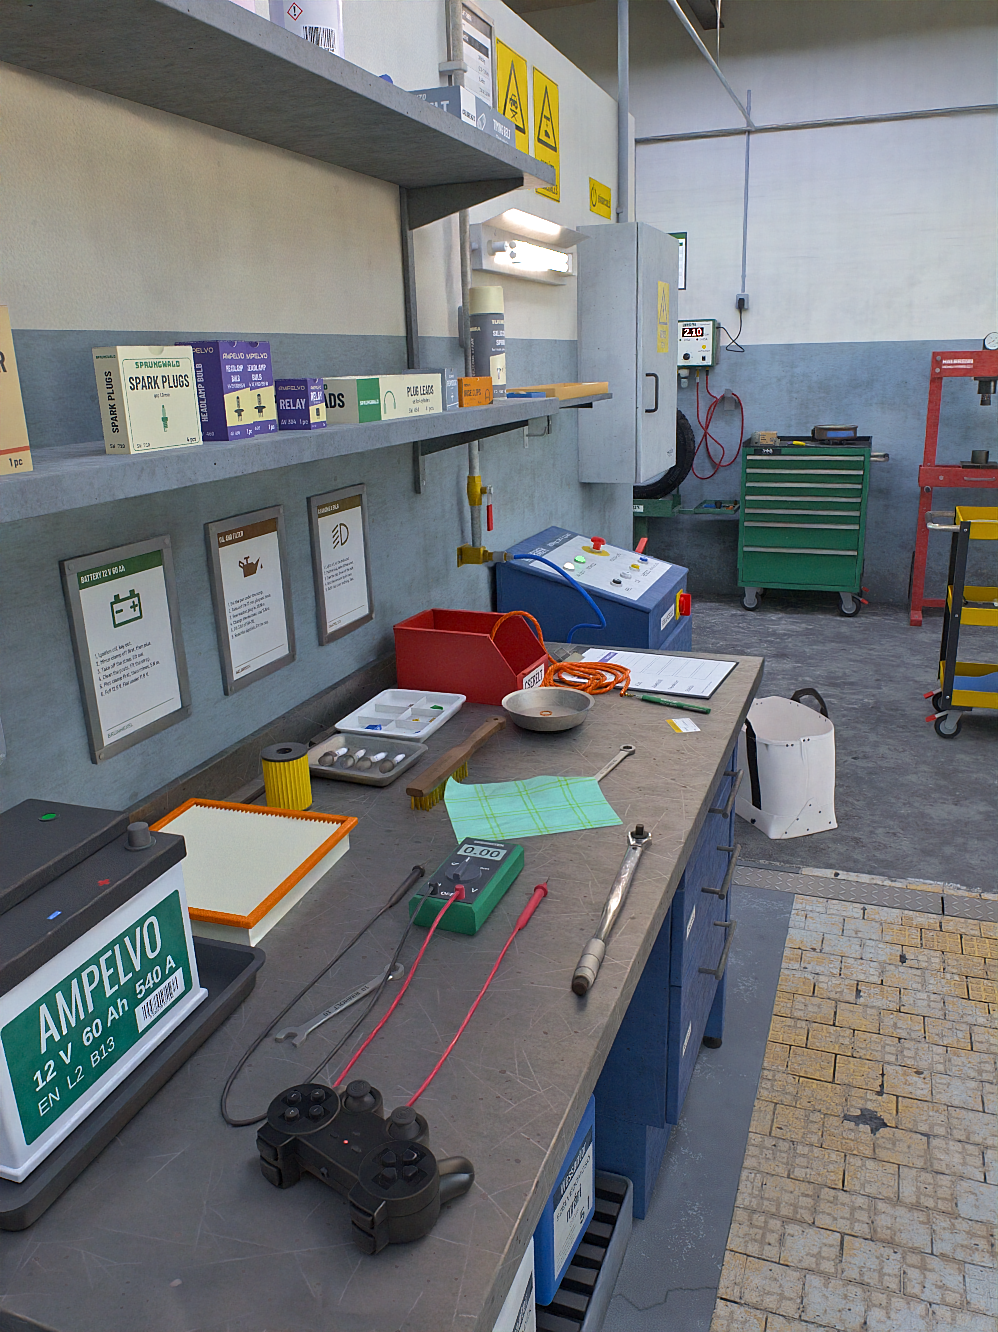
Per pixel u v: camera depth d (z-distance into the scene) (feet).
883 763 11.917
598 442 9.407
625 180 9.970
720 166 18.258
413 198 5.745
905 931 8.461
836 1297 5.162
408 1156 2.236
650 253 9.023
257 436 3.543
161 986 2.863
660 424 9.960
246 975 3.009
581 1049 2.812
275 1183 2.340
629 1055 5.382
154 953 2.823
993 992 7.600
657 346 9.565
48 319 3.437
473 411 4.942
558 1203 4.699
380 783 4.584
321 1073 2.747
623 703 5.615
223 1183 2.376
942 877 9.295
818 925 8.602
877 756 12.127
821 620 18.324
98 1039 2.617
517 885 3.709
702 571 20.619
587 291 9.032
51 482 2.466
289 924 3.494
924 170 17.128
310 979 3.175
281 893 3.454
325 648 5.393
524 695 5.450
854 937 8.409
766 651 16.534
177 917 2.915
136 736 3.996
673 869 3.795
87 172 3.541
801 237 18.133
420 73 5.873
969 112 16.637
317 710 5.239
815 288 18.303
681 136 18.213
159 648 4.108
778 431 19.280
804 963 8.072
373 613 5.816
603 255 8.890
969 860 9.585
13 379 2.490
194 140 4.062
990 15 16.123
